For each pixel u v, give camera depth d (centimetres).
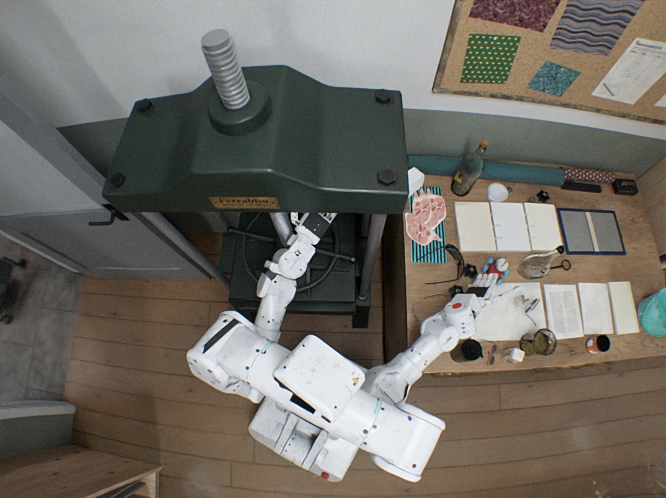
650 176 140.3
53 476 126.3
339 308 181.8
